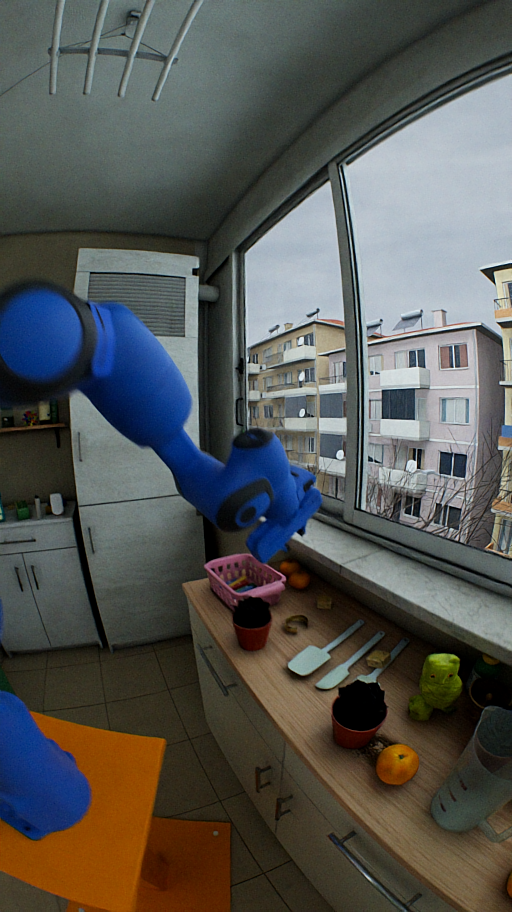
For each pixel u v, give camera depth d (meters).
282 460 0.527
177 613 1.662
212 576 0.838
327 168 0.789
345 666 0.549
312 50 0.383
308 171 0.832
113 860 0.173
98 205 1.227
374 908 0.160
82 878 0.129
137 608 1.546
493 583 0.517
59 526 1.375
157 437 0.362
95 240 1.502
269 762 0.503
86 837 0.198
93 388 0.296
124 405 0.317
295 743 0.381
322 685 0.503
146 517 1.514
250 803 0.711
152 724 1.069
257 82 0.549
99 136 0.722
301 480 0.612
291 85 0.559
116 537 1.453
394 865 0.169
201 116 0.719
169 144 0.867
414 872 0.132
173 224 1.571
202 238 1.785
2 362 0.162
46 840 0.168
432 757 0.305
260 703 0.481
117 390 0.303
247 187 1.248
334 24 0.258
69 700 1.114
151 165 0.993
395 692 0.465
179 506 1.589
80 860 0.157
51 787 0.220
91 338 0.218
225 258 1.546
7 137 0.524
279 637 0.673
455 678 0.364
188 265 1.404
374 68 0.419
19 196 0.928
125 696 1.217
